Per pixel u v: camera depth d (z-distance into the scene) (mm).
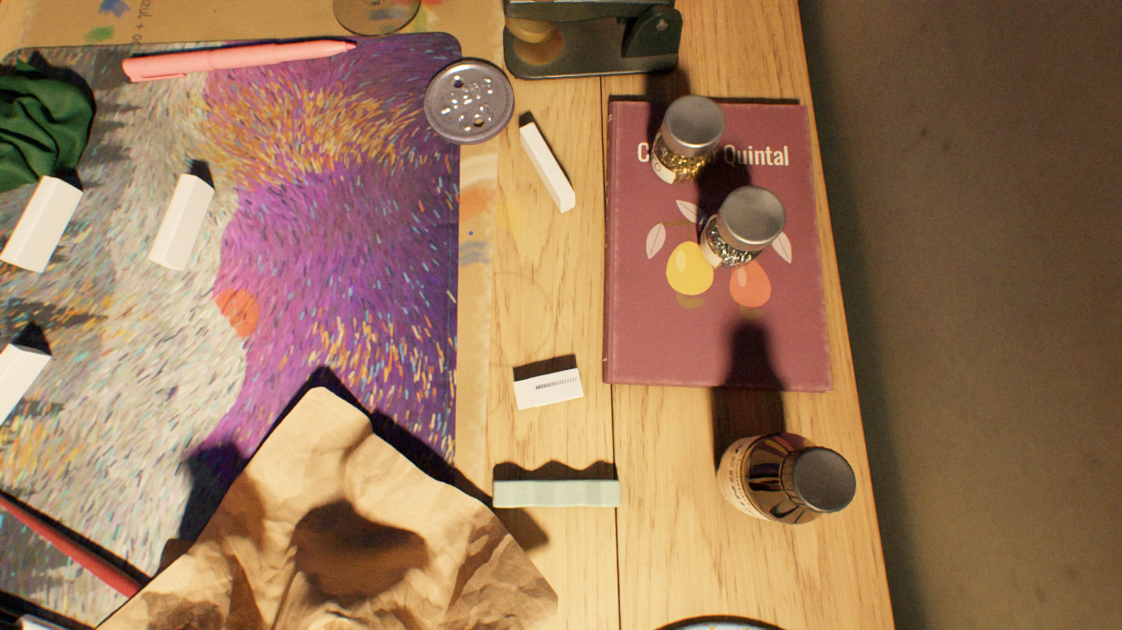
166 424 382
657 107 427
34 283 413
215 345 396
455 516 358
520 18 416
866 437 400
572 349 392
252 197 427
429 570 342
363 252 413
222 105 451
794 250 393
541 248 413
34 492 372
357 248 414
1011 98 268
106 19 480
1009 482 272
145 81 459
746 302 383
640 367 373
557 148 436
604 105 446
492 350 393
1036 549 258
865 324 399
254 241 417
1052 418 248
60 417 385
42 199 405
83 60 466
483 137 429
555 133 440
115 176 435
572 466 371
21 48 474
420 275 407
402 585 318
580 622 345
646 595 349
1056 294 245
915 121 340
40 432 383
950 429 313
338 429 374
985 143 284
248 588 320
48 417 385
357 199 425
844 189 426
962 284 302
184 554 292
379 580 316
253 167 435
